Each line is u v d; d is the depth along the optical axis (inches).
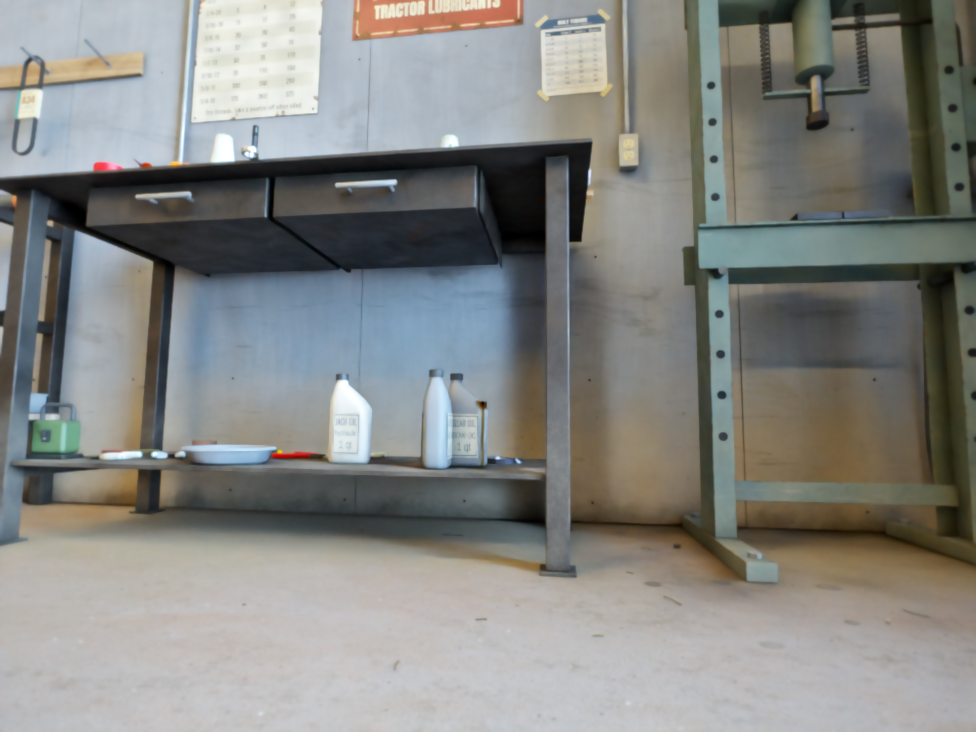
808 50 55.83
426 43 76.57
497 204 58.12
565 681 25.67
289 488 72.99
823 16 55.63
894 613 35.39
